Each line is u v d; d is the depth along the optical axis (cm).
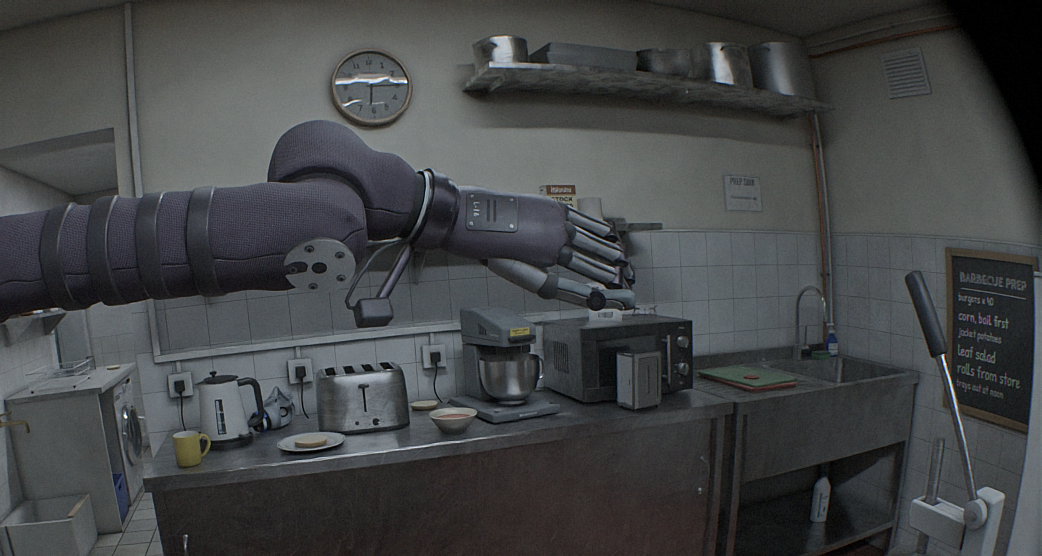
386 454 191.3
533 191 241.7
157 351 234.6
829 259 260.7
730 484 212.0
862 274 243.8
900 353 225.7
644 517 213.9
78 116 215.5
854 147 229.6
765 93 211.3
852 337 257.6
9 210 390.2
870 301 241.4
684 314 259.1
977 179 157.4
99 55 211.6
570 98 235.8
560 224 48.2
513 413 206.5
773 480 283.0
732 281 259.2
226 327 237.7
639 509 212.9
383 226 47.1
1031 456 111.1
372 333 243.0
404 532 200.8
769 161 251.1
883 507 242.9
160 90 217.7
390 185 45.6
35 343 430.3
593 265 49.3
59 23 206.4
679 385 220.6
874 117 210.2
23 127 213.3
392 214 46.5
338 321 242.3
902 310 220.8
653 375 203.0
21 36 205.2
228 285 42.6
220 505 192.0
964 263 176.2
